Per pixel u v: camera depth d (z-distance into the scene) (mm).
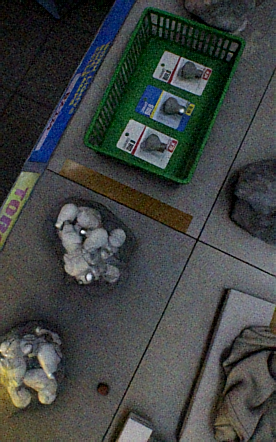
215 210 971
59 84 2557
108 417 906
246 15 1004
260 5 1055
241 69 1027
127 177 994
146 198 982
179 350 923
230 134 1000
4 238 1005
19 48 2612
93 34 2604
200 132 1001
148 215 976
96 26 2613
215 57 1021
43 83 2563
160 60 1035
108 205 984
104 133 998
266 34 1040
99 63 1062
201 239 962
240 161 988
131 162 895
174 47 1041
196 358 918
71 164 1004
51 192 996
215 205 973
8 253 976
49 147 1057
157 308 940
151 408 905
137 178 992
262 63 1027
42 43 2610
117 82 954
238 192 885
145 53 1042
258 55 1031
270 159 977
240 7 949
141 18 952
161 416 901
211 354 881
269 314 888
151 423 894
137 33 955
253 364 824
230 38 939
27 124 2523
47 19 2638
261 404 832
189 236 977
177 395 907
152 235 968
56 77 2566
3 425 912
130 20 1063
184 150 995
